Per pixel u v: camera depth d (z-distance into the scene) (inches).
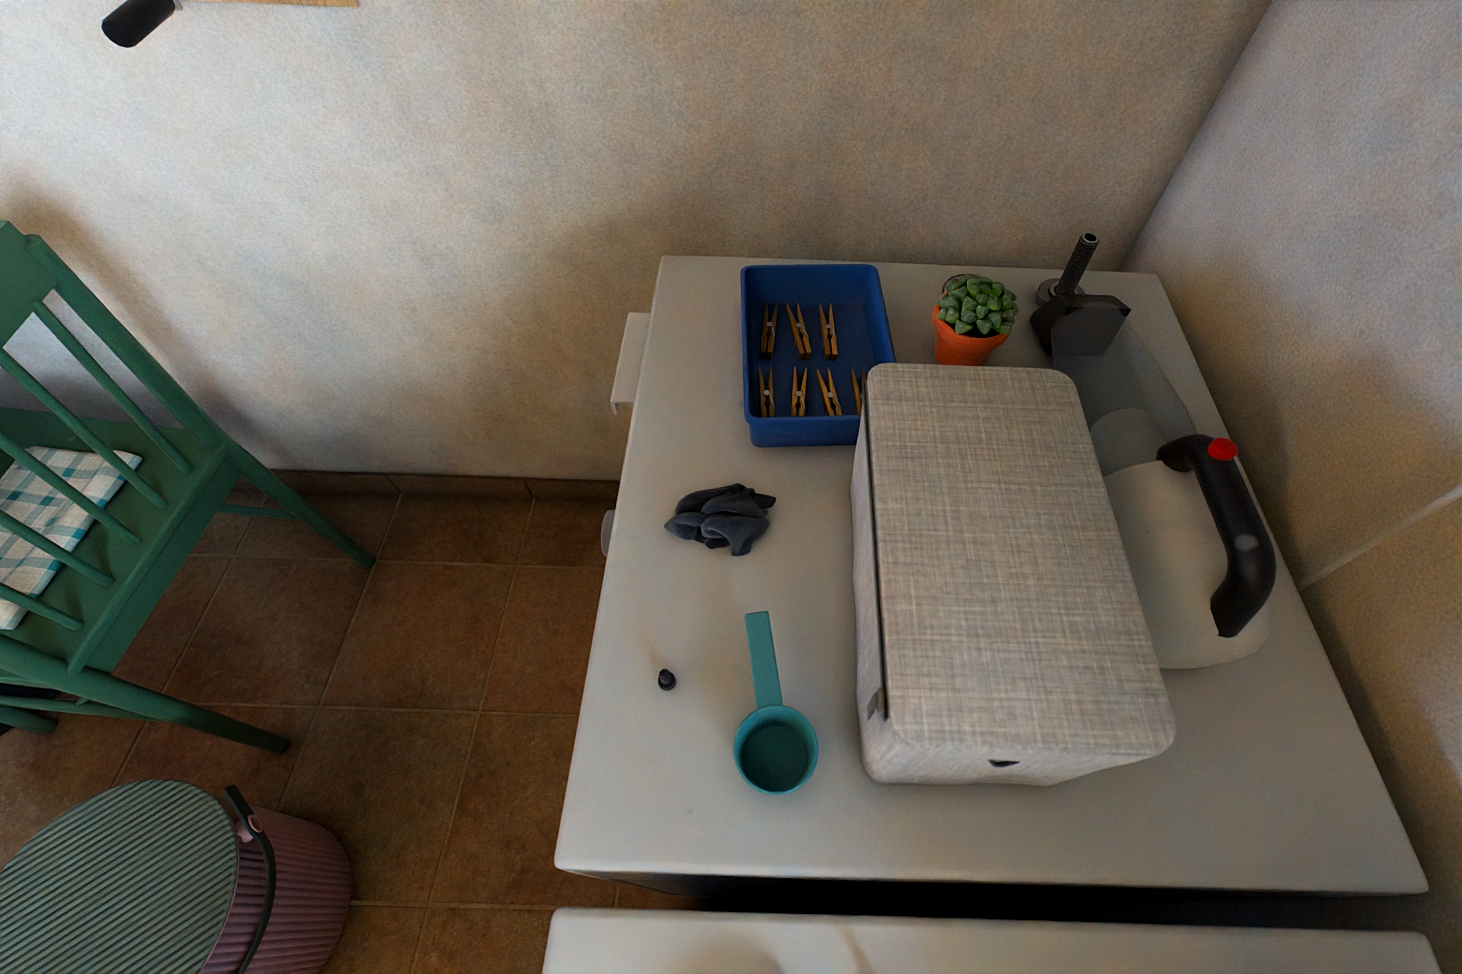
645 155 33.69
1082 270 27.40
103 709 42.61
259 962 35.98
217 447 42.50
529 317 43.12
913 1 27.70
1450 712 19.39
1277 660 20.56
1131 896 23.93
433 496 61.30
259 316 43.54
